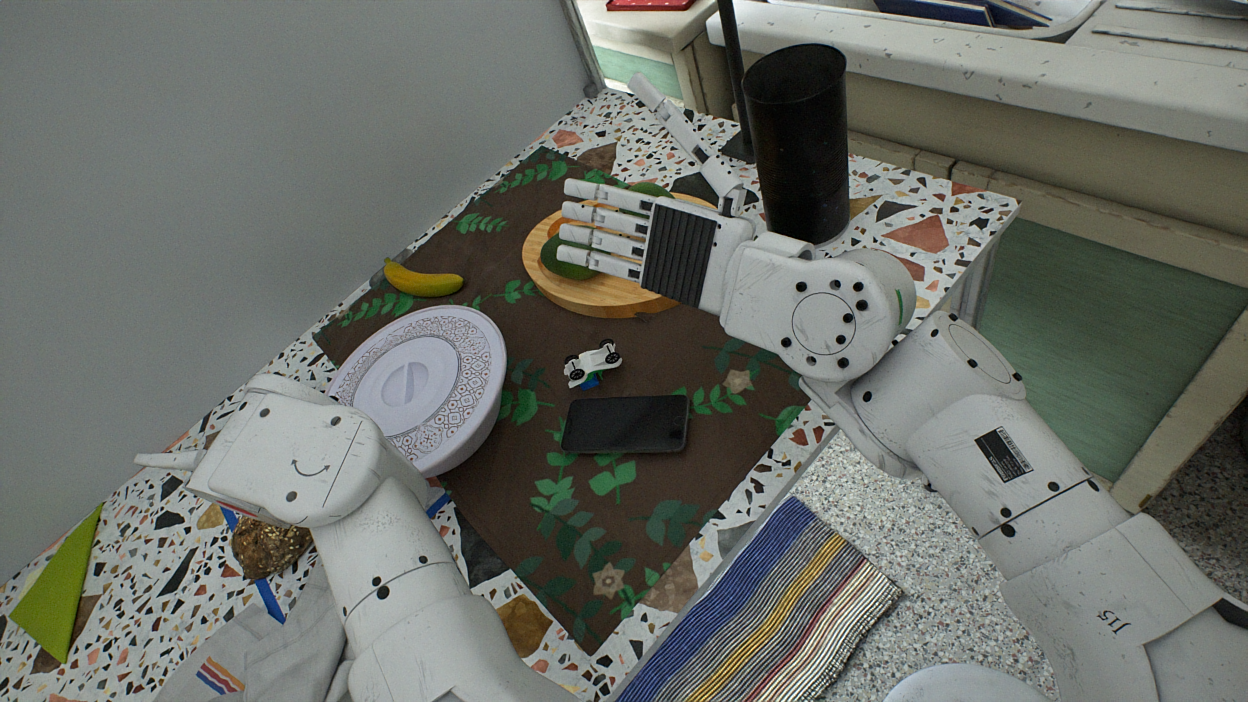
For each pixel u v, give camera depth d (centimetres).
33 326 72.6
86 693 68.2
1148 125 60.1
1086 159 70.8
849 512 128.3
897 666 110.1
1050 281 84.6
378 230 95.8
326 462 39.3
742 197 46.7
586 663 53.5
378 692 33.6
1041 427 36.8
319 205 88.2
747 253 41.6
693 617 125.3
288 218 86.2
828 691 111.1
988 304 96.2
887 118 87.0
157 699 62.7
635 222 51.9
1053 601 33.0
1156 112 58.8
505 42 95.9
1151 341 79.8
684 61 99.1
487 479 68.1
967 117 77.9
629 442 62.9
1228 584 102.5
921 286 65.4
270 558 68.6
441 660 33.6
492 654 35.5
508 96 100.4
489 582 60.9
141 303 78.9
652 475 62.1
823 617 117.8
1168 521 110.2
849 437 42.6
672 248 49.5
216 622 68.3
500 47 95.7
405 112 90.4
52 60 63.9
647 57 105.5
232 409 89.6
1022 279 87.9
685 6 97.1
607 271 54.6
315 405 41.8
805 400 61.7
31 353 73.6
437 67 90.6
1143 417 89.6
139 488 85.8
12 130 64.2
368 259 96.8
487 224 96.8
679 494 60.0
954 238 67.7
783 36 85.1
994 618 109.8
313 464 39.3
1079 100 63.0
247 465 39.8
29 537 82.4
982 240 66.4
